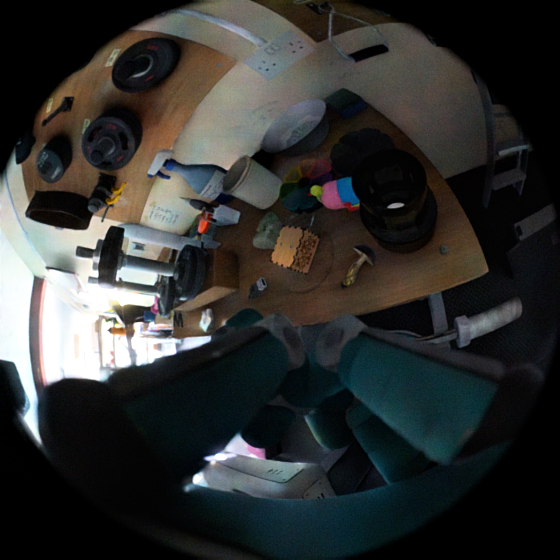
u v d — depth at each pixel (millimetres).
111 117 172
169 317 780
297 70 229
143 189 517
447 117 227
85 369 2595
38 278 752
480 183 433
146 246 922
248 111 352
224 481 165
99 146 208
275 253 290
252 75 240
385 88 234
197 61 158
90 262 904
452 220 141
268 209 384
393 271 196
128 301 2060
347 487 188
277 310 321
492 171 239
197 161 493
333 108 269
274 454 1090
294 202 329
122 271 1165
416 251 177
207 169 400
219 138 427
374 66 170
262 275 363
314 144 296
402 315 825
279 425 54
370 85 240
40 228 365
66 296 1481
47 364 775
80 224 442
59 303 1493
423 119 291
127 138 279
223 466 194
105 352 3998
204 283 401
